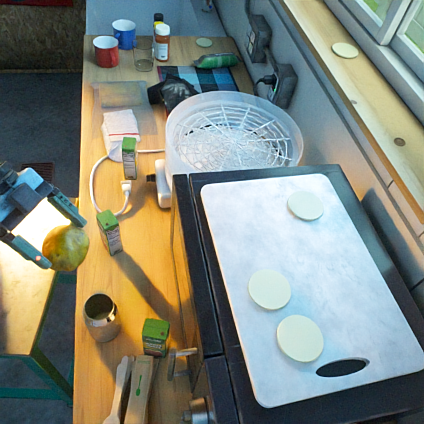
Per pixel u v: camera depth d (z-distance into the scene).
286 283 0.570
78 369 0.725
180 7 2.038
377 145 0.725
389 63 0.859
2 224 0.536
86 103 1.219
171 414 0.696
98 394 0.702
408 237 0.675
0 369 1.523
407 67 0.851
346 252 0.627
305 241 0.631
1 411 1.434
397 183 0.679
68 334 1.639
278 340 0.515
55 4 2.372
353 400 0.493
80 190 0.995
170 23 2.096
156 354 0.737
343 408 0.486
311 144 1.006
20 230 1.083
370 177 0.768
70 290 1.764
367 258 0.624
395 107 0.806
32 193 0.551
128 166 0.995
